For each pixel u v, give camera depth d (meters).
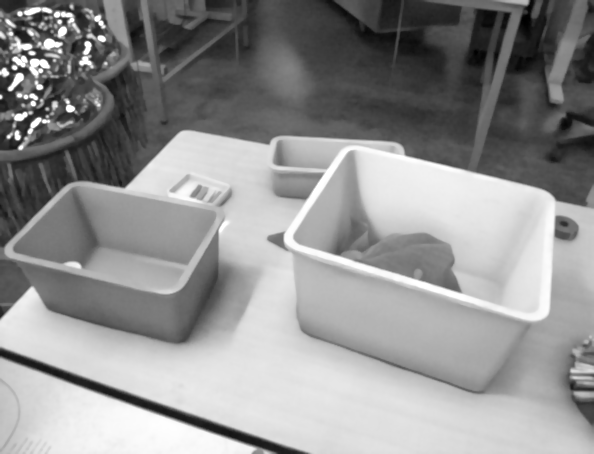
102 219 0.774
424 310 0.560
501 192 0.678
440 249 0.657
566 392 0.626
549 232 0.597
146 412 0.582
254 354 0.668
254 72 3.083
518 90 2.949
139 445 0.552
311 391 0.627
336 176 0.702
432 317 0.563
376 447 0.573
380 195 0.758
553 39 3.403
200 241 0.744
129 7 3.069
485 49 3.068
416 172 0.713
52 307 0.704
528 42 3.133
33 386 0.604
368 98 2.836
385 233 0.792
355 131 2.560
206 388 0.629
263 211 0.893
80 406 0.586
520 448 0.572
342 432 0.587
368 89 2.922
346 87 2.938
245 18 3.194
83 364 0.652
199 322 0.707
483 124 2.018
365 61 3.227
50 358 0.658
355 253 0.717
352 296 0.596
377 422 0.597
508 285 0.705
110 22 2.929
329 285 0.600
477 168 2.323
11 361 0.632
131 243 0.787
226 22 3.754
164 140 2.481
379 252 0.691
